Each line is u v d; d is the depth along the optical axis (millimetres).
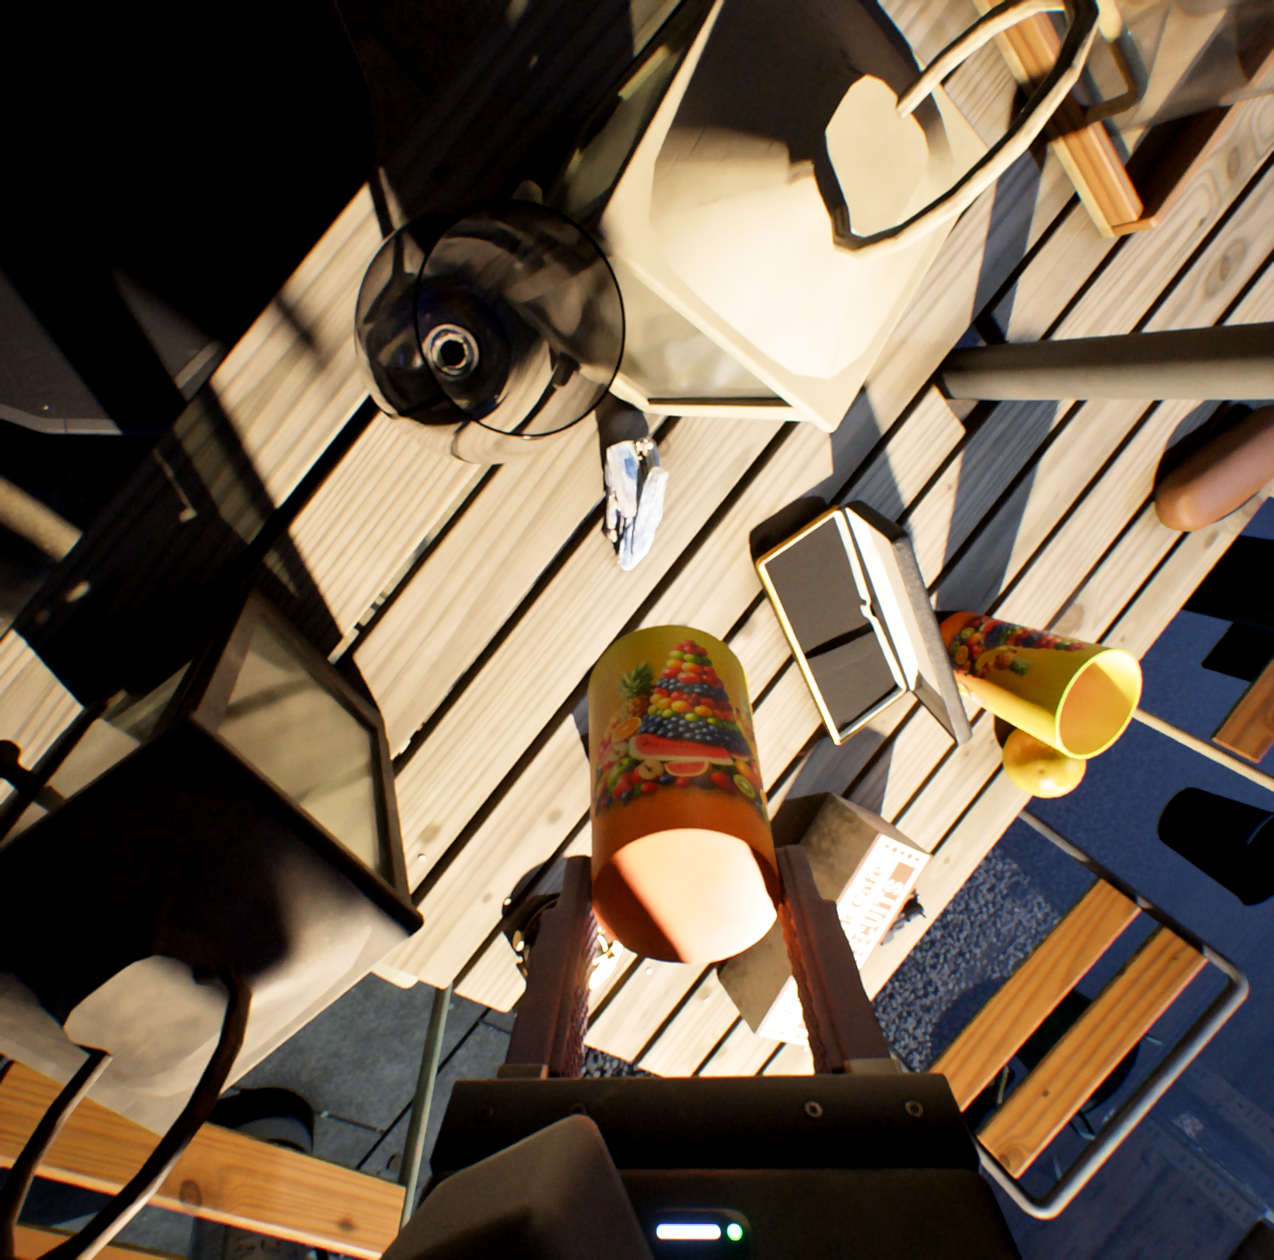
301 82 710
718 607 497
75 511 953
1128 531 633
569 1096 155
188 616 377
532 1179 72
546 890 512
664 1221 127
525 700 463
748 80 209
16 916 203
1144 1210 2020
